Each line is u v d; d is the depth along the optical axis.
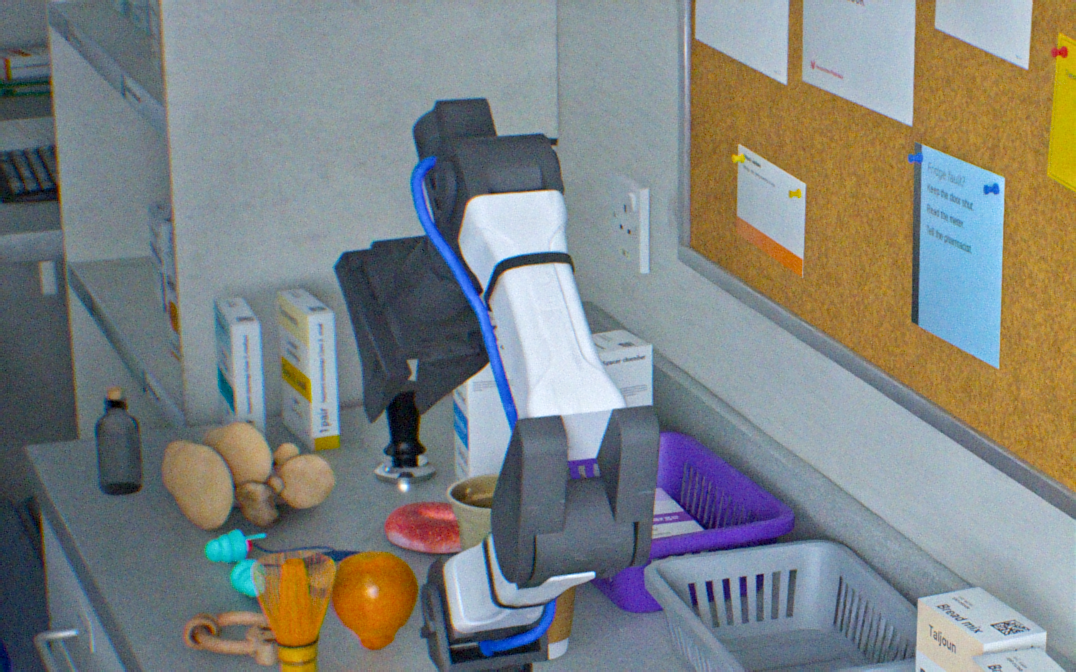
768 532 2.259
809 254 2.284
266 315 2.784
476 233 1.731
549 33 2.834
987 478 2.057
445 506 2.416
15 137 3.893
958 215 2.018
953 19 1.987
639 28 2.618
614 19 2.678
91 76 3.339
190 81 2.673
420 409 1.966
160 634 2.176
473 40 2.797
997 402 2.003
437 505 2.415
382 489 2.521
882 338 2.172
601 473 1.704
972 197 1.994
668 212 2.606
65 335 4.719
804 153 2.268
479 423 2.442
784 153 2.307
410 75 2.777
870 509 2.261
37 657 3.732
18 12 4.532
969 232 2.005
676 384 2.587
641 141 2.650
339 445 2.637
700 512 2.426
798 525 2.355
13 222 3.427
